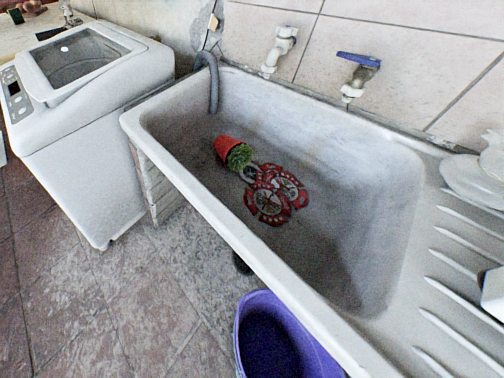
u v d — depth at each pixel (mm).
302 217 487
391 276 281
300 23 515
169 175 416
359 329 240
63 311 869
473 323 237
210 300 863
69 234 1106
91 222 827
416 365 218
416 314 246
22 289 939
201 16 771
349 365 218
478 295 254
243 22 636
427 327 238
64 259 1017
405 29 384
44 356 776
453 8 334
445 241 299
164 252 1010
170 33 963
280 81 619
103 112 615
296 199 518
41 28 1235
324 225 469
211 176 589
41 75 642
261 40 615
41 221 1171
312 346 628
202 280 915
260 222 485
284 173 577
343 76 492
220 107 778
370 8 408
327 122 537
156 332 802
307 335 642
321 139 559
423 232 310
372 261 324
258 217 494
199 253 994
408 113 430
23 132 505
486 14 314
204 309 843
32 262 1018
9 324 851
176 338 786
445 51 359
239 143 582
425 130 423
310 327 246
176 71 1059
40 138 520
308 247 439
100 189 771
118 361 753
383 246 329
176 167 417
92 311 863
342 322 237
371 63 407
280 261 285
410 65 399
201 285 902
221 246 1010
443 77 373
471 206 332
